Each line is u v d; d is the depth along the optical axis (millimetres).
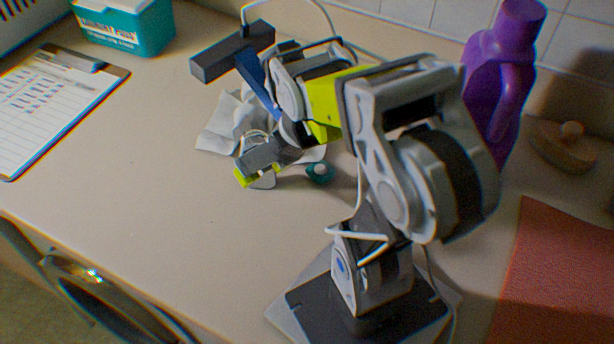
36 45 1033
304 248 709
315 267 671
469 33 844
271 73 526
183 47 1013
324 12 536
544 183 786
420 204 331
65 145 837
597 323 634
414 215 335
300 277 662
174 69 968
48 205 756
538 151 830
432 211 322
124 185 782
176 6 1111
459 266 691
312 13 968
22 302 1609
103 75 946
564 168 802
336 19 950
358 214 448
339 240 533
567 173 800
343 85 358
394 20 898
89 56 974
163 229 729
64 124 861
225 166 808
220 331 630
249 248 708
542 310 645
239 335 627
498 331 626
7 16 952
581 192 775
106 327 1257
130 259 697
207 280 676
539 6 605
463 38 857
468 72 673
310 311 622
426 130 361
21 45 1033
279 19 1023
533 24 589
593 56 768
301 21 997
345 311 587
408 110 390
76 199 764
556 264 689
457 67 341
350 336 601
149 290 666
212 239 718
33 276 1454
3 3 935
